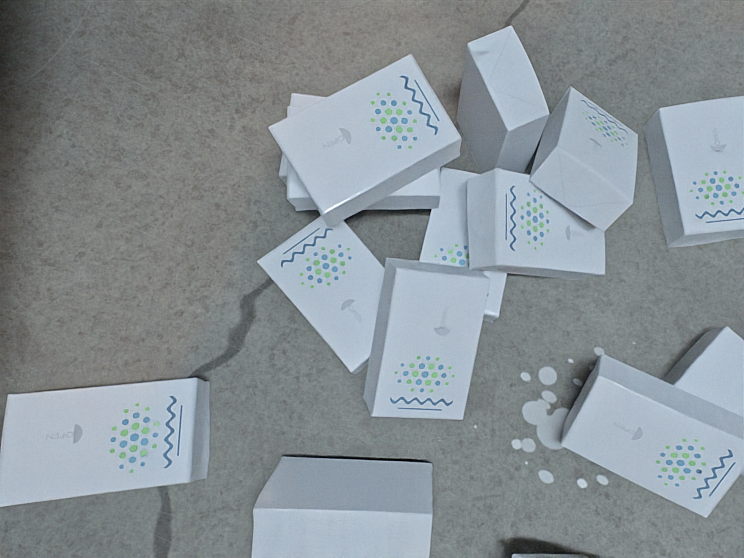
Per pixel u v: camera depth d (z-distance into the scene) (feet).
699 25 1.791
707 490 1.384
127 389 1.378
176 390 1.386
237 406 1.487
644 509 1.505
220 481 1.451
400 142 1.315
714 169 1.585
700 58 1.770
